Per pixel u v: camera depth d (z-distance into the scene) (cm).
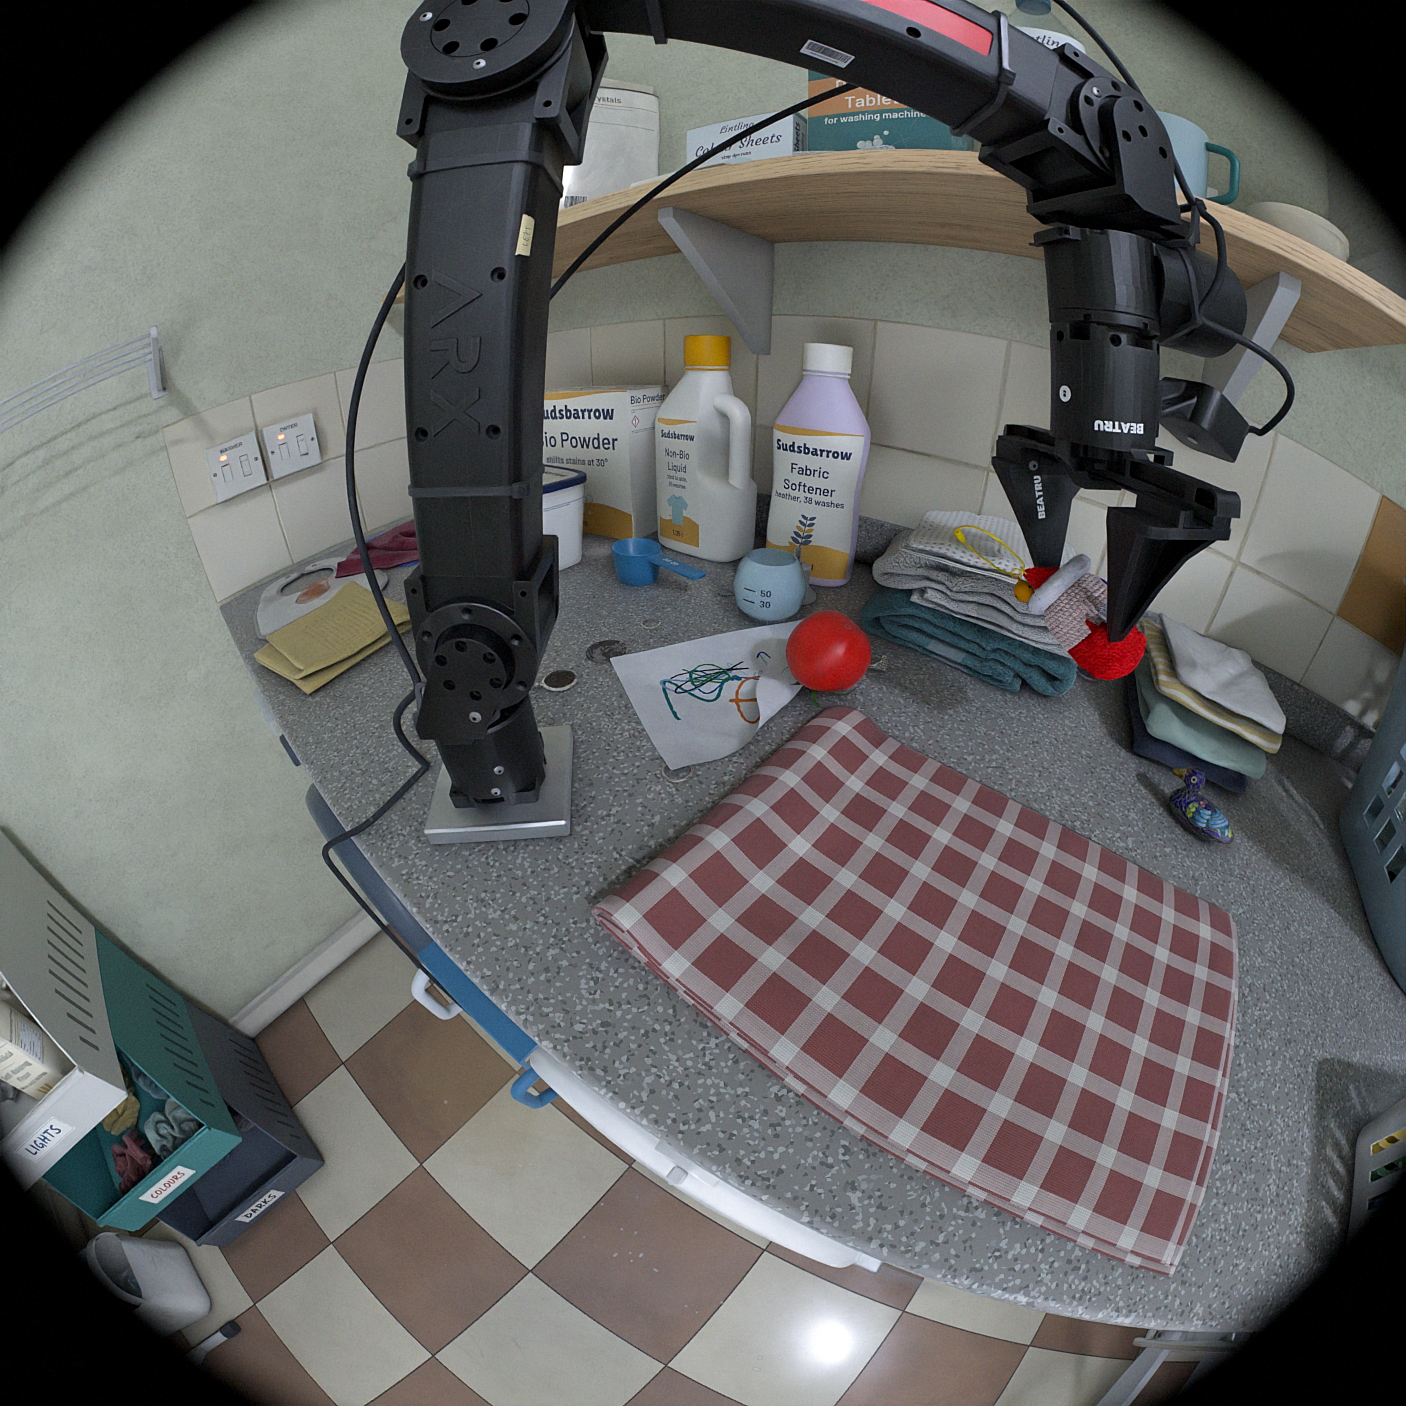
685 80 34.4
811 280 46.7
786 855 26.9
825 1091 17.0
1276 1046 13.2
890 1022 19.4
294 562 68.0
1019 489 24.9
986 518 45.4
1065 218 14.0
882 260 41.1
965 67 7.4
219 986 69.3
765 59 29.0
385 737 34.9
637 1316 46.2
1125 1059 15.8
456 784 27.5
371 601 48.2
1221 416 15.0
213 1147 36.9
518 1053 29.5
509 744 26.3
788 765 31.1
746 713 37.8
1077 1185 11.5
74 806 40.5
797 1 6.1
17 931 21.5
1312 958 16.4
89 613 38.8
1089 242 12.1
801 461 48.6
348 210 44.5
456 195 10.6
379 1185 59.0
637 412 57.4
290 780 79.5
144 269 24.3
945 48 6.9
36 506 26.0
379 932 107.2
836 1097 16.7
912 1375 31.9
